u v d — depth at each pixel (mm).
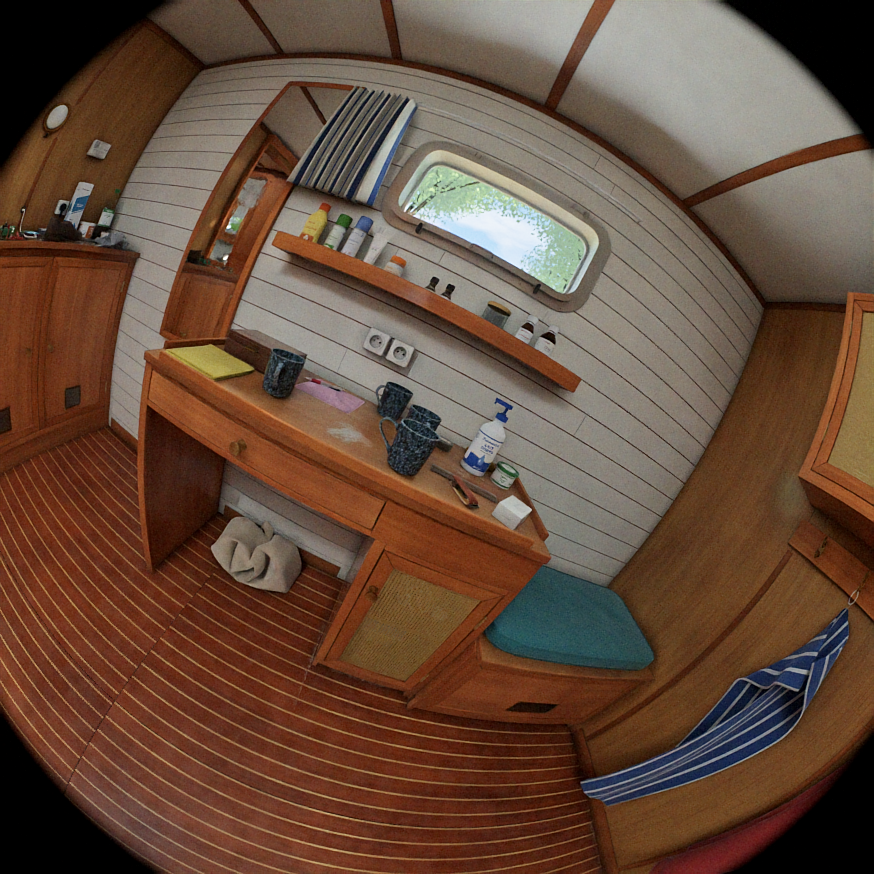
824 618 260
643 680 686
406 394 831
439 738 687
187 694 432
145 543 615
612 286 823
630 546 1122
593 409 947
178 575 727
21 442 392
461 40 390
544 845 321
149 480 584
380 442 686
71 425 699
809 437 514
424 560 586
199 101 485
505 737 754
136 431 978
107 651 343
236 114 566
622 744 604
